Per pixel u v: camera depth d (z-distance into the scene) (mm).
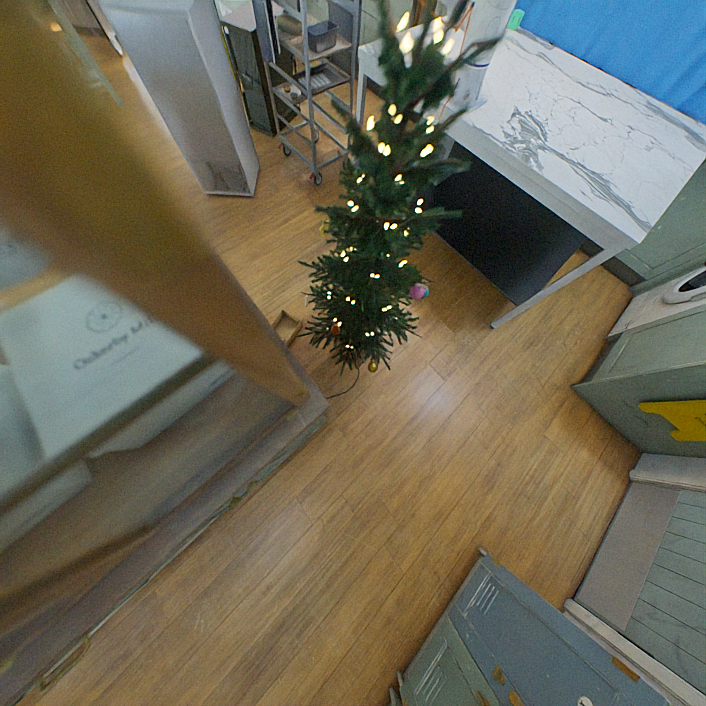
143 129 2019
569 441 1317
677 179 942
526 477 1237
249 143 1707
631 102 1143
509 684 664
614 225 822
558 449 1298
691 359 970
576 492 1227
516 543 1130
